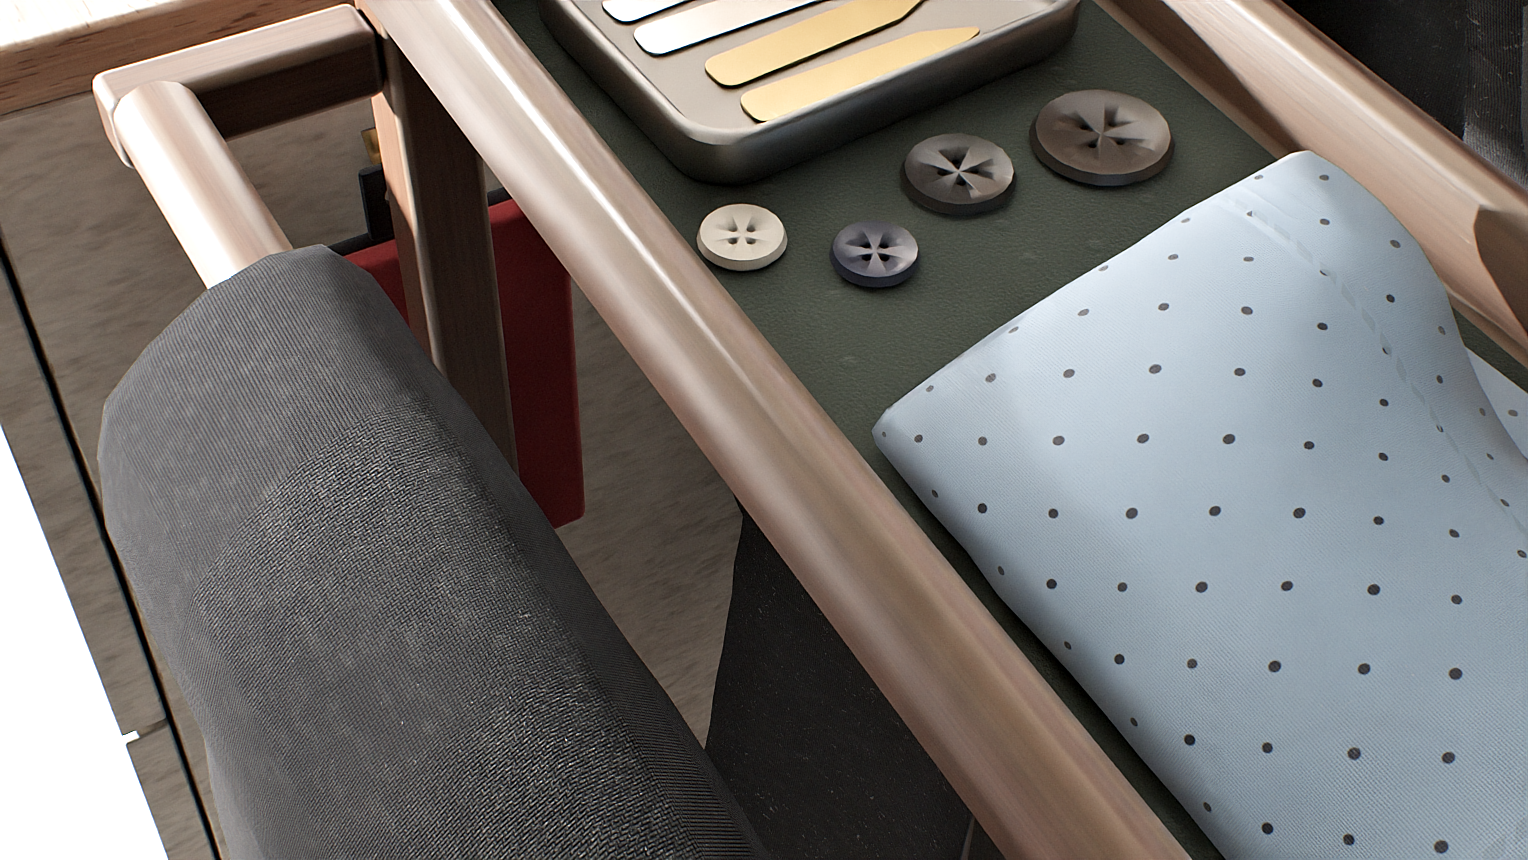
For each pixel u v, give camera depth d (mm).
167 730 799
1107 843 230
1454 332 288
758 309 317
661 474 853
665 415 827
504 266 656
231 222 470
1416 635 251
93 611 734
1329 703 247
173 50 594
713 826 347
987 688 244
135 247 634
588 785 348
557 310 684
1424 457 269
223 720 408
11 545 1466
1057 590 265
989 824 258
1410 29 474
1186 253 292
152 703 784
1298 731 246
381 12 372
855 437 298
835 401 303
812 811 810
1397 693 247
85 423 671
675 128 330
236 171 487
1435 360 282
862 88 337
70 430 684
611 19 361
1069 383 280
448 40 341
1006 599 270
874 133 347
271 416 414
